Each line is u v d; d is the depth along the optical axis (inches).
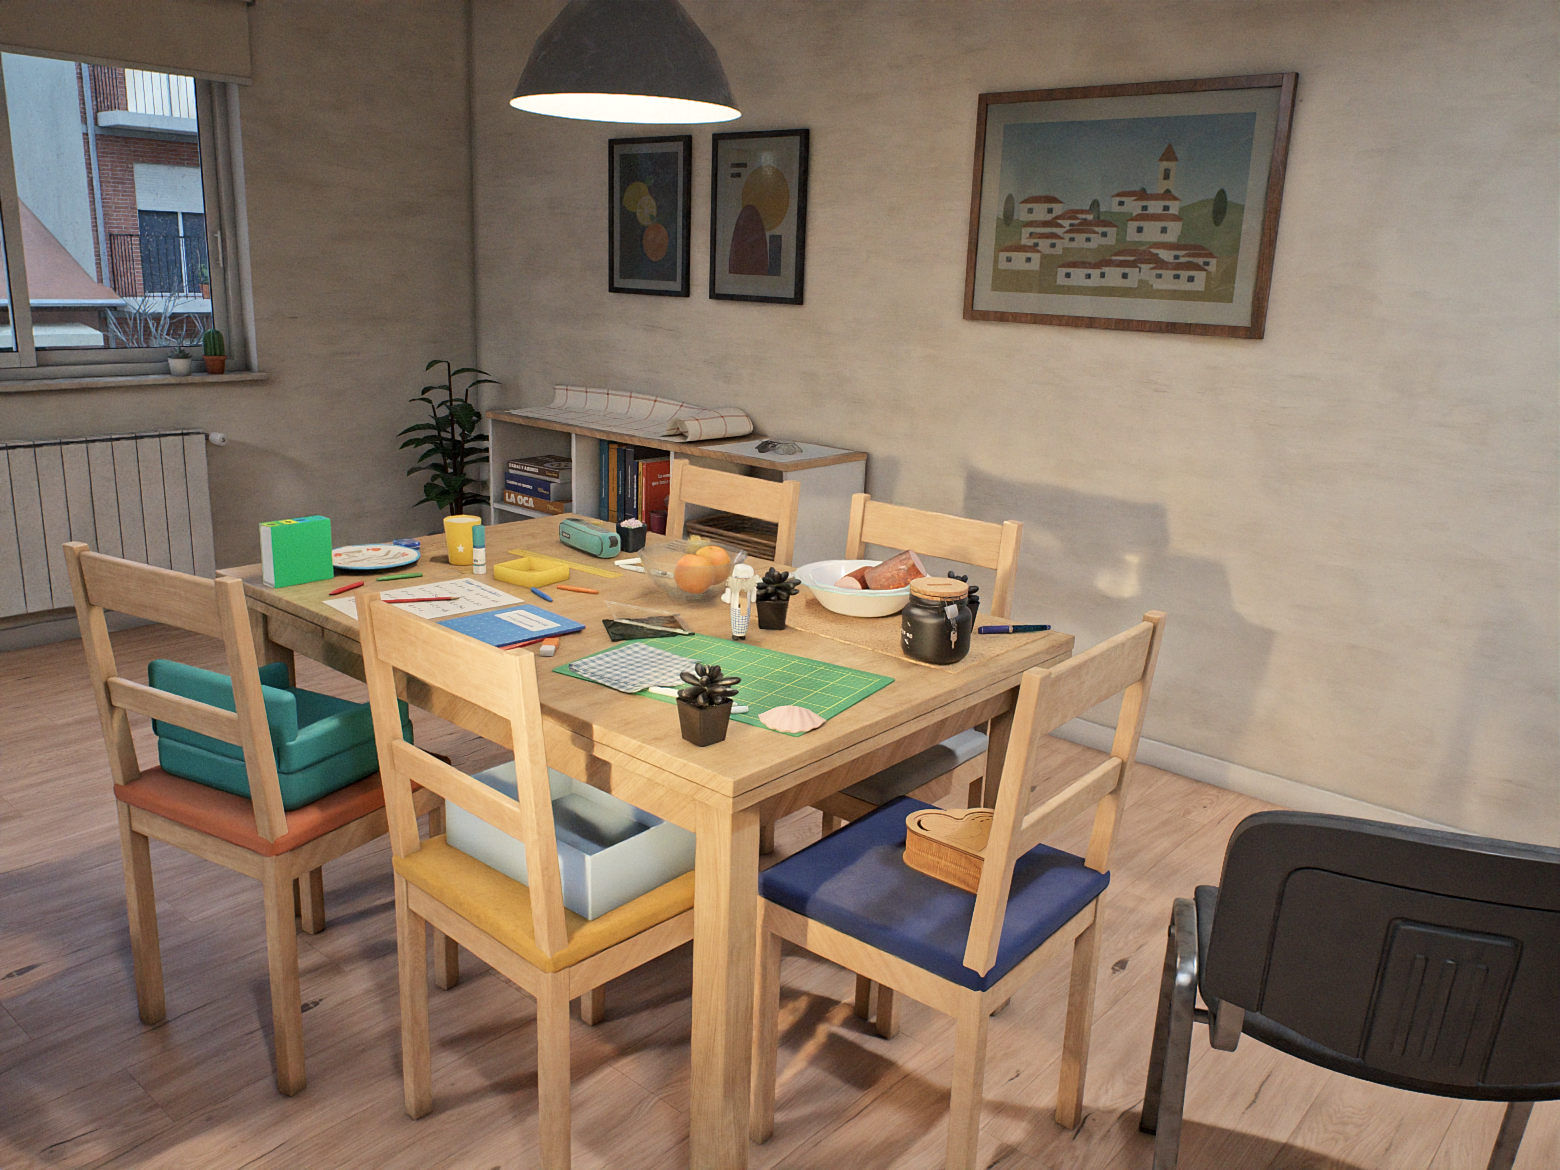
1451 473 114.62
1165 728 138.06
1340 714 125.03
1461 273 111.36
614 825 78.41
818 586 88.55
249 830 76.53
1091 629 142.12
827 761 66.00
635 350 184.93
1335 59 115.26
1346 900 53.40
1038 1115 81.11
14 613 159.64
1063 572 143.29
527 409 185.90
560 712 68.38
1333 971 55.00
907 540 100.51
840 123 153.47
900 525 100.85
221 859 78.83
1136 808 128.25
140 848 84.01
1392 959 53.44
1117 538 138.06
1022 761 60.25
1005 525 94.42
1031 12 134.38
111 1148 75.12
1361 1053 56.27
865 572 88.05
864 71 149.86
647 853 69.87
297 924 100.59
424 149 196.19
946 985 65.73
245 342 183.56
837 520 156.79
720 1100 67.19
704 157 169.35
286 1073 79.80
